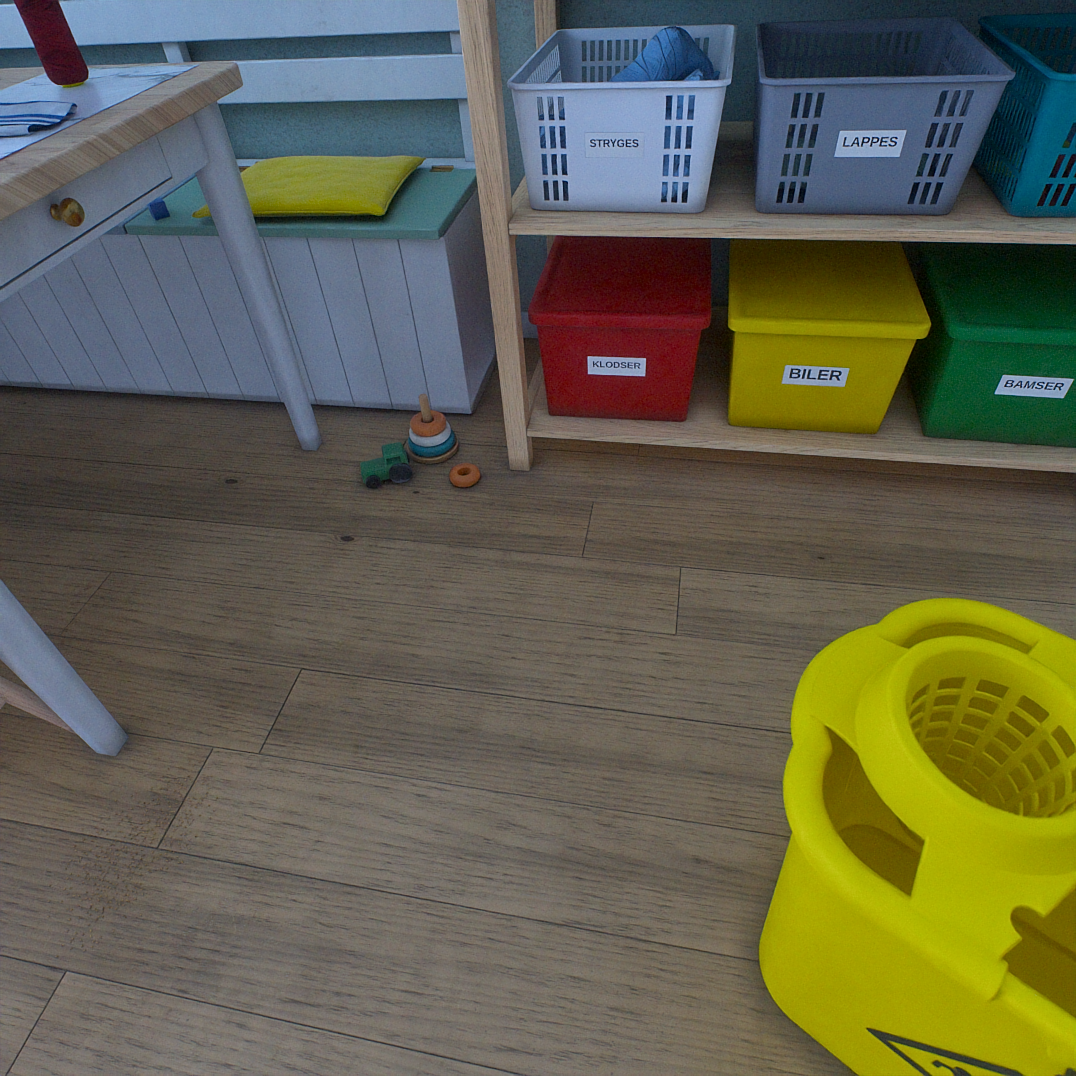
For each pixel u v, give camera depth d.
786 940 0.708
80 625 1.312
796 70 1.435
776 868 0.937
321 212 1.411
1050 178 1.034
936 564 1.290
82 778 1.091
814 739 0.594
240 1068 0.818
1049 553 1.292
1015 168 1.067
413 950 0.894
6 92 1.111
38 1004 0.876
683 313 1.284
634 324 1.296
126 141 0.952
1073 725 0.567
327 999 0.862
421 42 1.525
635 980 0.856
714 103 1.042
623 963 0.870
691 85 1.025
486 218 1.182
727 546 1.354
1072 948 0.819
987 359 1.234
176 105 1.035
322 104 1.649
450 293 1.484
